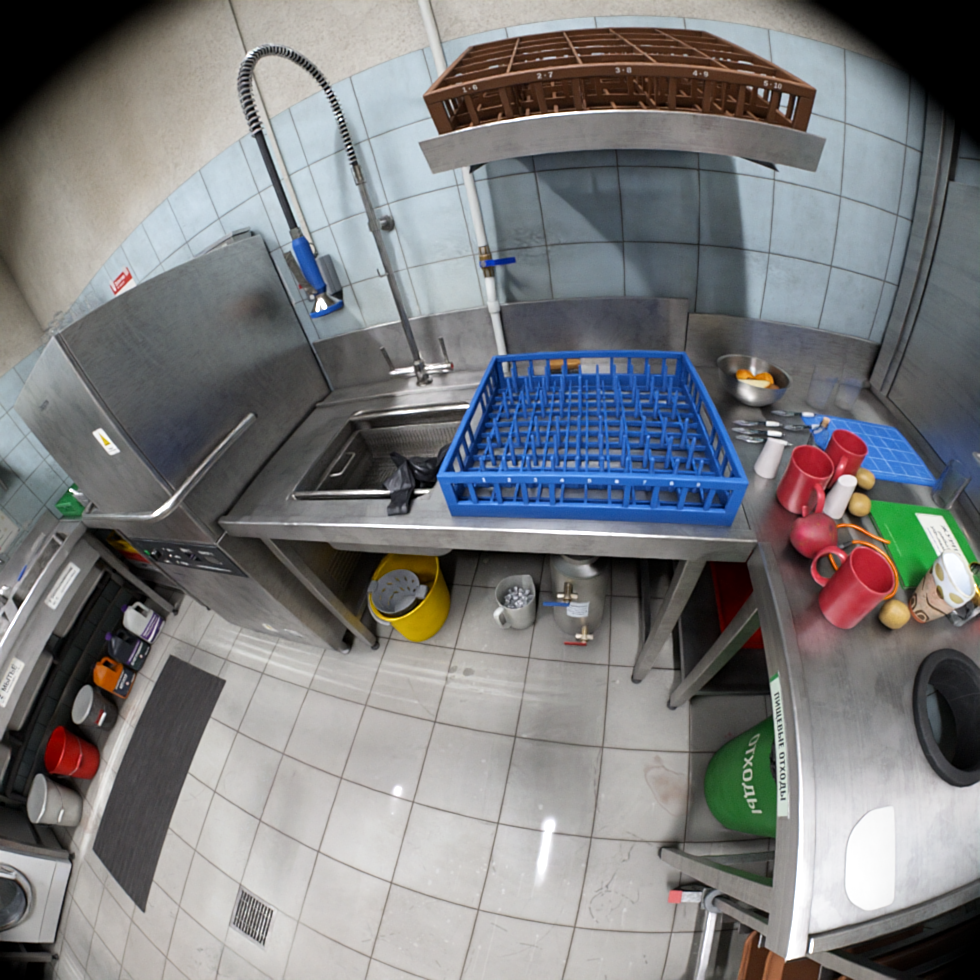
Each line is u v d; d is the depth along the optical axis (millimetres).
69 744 1072
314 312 610
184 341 661
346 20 290
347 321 1037
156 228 735
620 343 916
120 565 1482
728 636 672
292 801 1096
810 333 696
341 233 802
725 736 988
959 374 355
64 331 371
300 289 956
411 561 1545
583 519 608
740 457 635
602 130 278
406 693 1331
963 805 152
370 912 814
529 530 603
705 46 191
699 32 206
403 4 266
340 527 712
